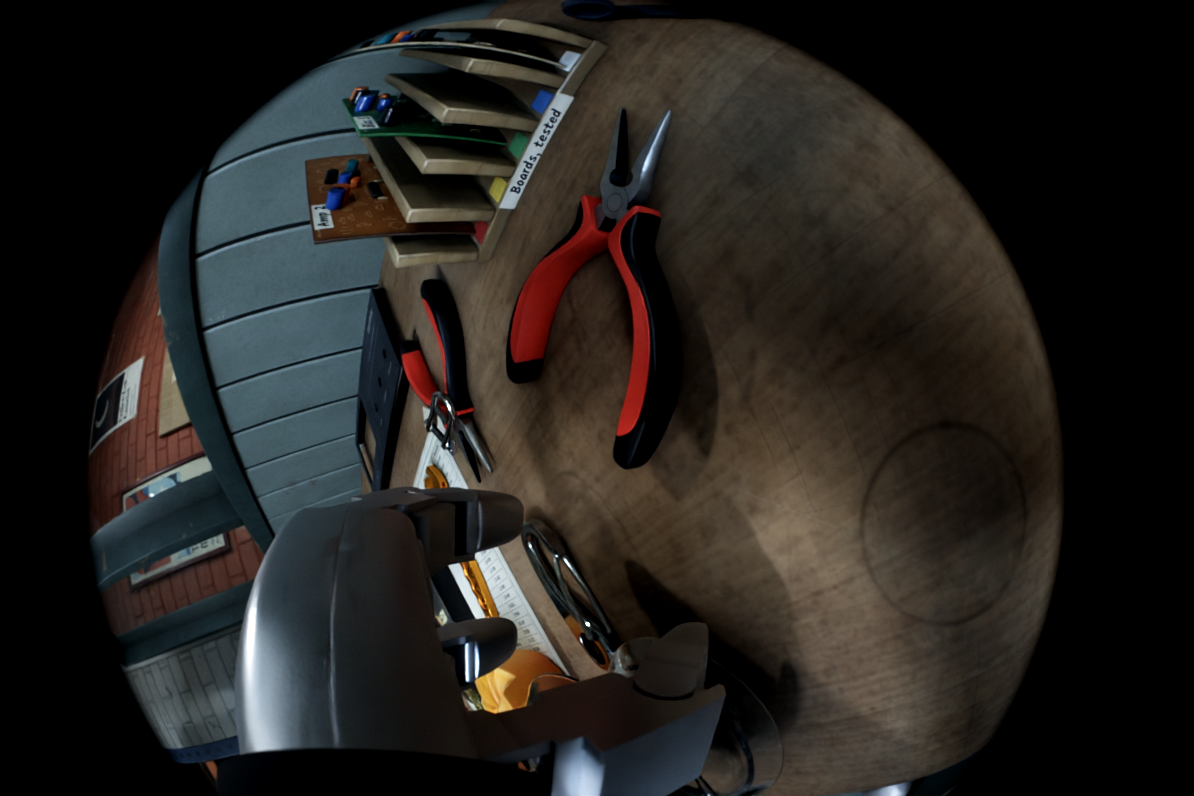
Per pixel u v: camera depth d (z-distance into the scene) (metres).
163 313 0.201
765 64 0.063
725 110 0.087
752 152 0.089
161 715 0.617
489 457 0.270
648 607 0.194
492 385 0.242
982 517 0.071
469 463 0.278
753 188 0.096
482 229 0.188
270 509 0.631
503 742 0.061
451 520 0.134
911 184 0.056
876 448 0.096
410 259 0.175
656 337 0.128
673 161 0.111
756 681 0.153
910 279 0.072
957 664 0.080
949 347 0.069
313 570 0.058
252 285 0.281
